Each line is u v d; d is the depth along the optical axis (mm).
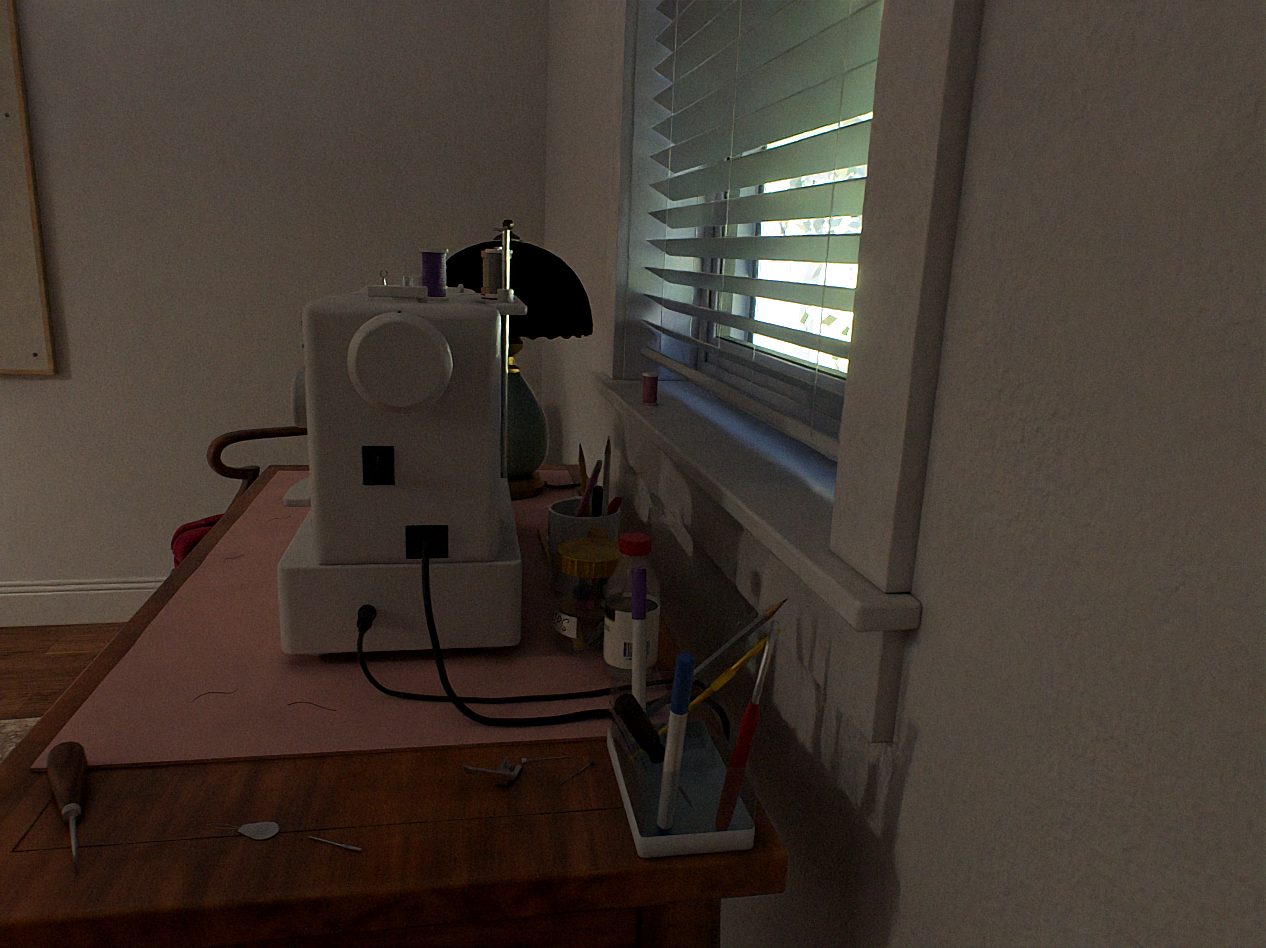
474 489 770
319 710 712
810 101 827
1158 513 381
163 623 859
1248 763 339
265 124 2412
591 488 923
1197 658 362
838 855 695
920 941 575
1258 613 334
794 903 783
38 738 661
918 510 569
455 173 2539
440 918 533
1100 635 415
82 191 2363
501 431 816
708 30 1118
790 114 888
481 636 803
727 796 571
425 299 745
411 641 793
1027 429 466
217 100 2375
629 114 1406
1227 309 346
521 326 1205
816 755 734
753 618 881
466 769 626
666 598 1225
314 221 2495
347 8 2385
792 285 849
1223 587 349
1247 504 339
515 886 537
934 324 540
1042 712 456
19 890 509
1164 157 376
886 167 571
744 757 566
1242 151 339
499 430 769
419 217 2548
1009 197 479
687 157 1283
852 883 671
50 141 2321
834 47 787
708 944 610
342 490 750
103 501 2560
